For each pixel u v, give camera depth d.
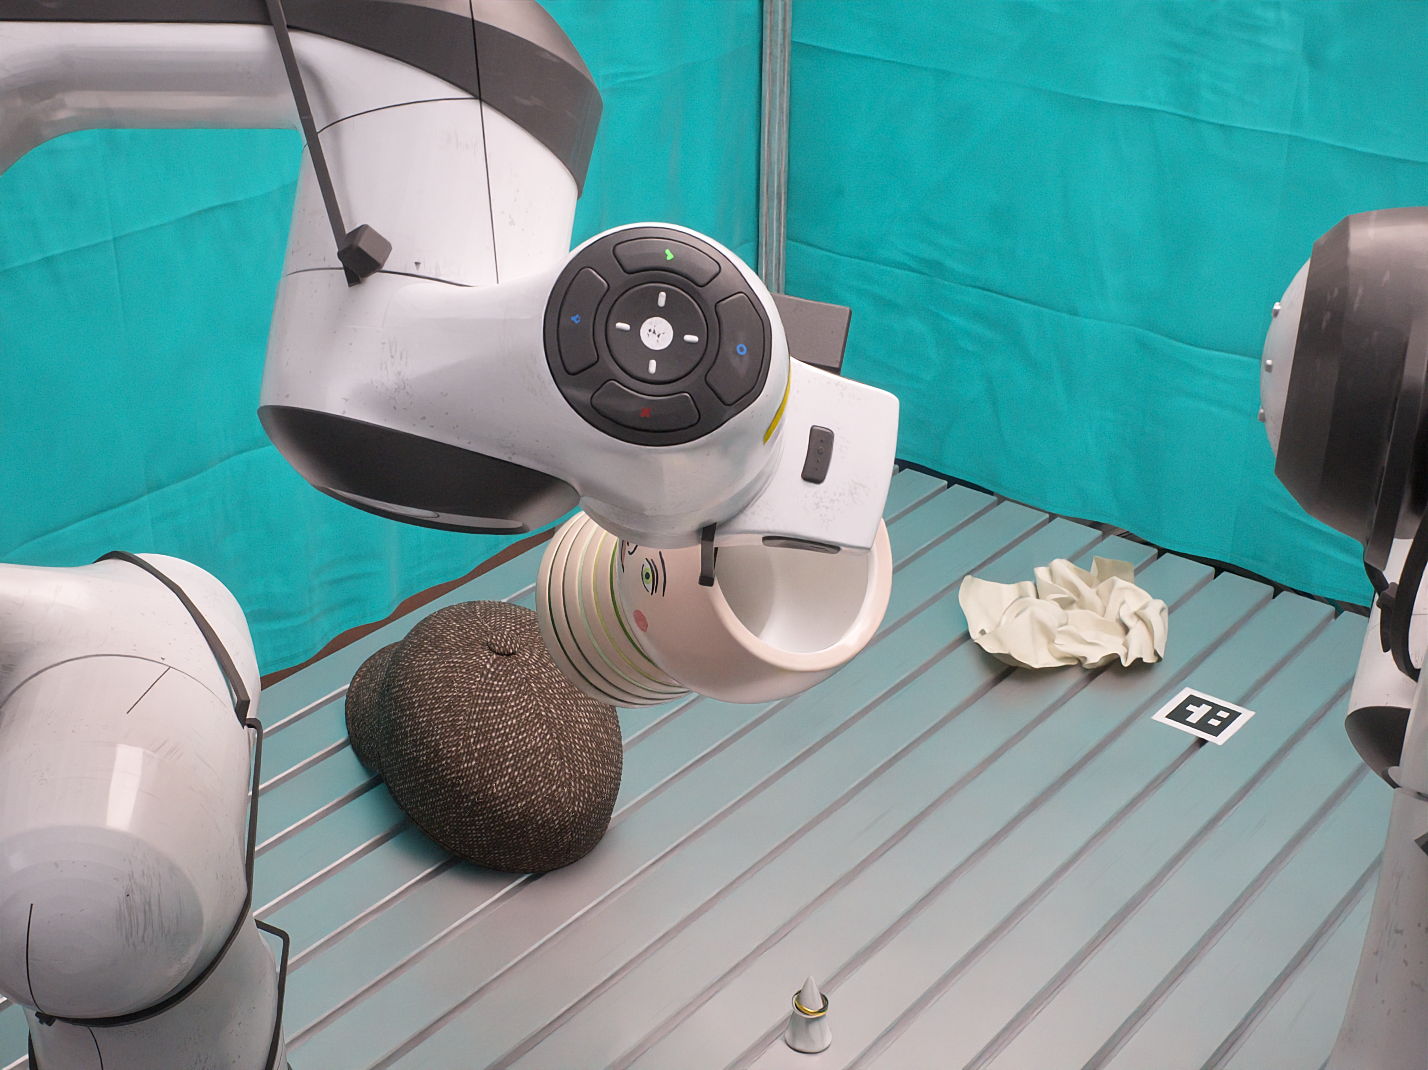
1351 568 1.741
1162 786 1.501
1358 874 1.406
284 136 1.485
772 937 1.346
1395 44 1.549
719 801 1.479
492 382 0.626
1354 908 1.372
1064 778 1.521
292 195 1.508
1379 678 0.960
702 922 1.353
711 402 0.615
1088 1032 1.259
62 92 0.669
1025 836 1.443
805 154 1.947
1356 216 0.622
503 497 0.658
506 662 1.390
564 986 1.294
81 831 0.742
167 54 0.664
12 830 0.744
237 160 1.451
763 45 1.893
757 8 1.889
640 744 1.546
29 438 1.384
